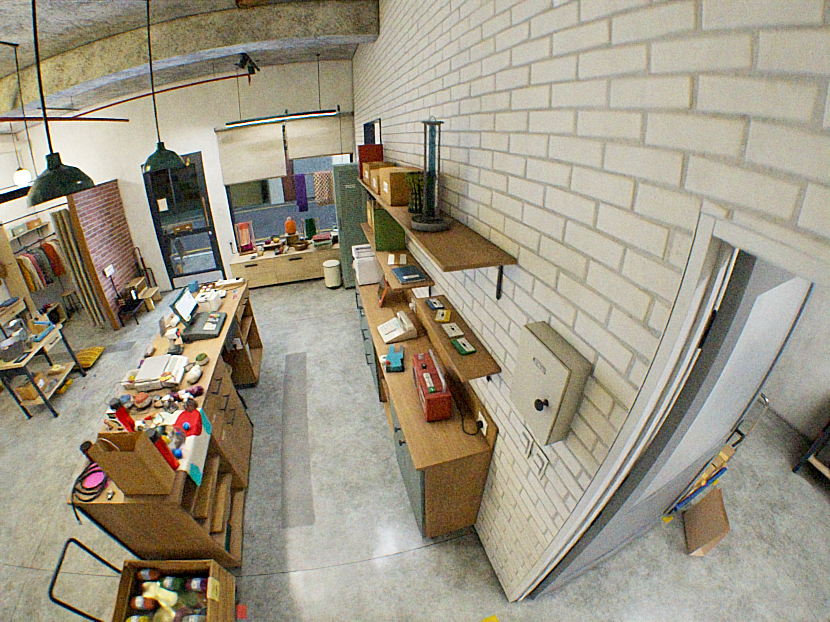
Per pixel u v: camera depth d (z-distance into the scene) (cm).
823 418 174.3
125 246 414.9
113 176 380.1
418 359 169.9
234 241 500.0
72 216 291.9
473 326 146.0
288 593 139.2
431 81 144.0
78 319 404.8
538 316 95.5
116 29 151.0
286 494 200.1
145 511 104.6
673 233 48.2
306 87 424.8
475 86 104.9
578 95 61.6
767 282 48.8
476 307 139.1
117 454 90.4
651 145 48.1
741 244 36.0
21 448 178.0
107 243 365.0
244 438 216.1
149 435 106.1
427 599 141.9
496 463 139.0
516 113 86.2
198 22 181.4
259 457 226.1
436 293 191.6
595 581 140.8
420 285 188.4
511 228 102.2
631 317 61.1
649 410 60.0
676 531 156.9
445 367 189.5
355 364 333.0
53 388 231.6
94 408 244.4
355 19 220.3
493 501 147.2
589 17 50.4
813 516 128.1
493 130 100.9
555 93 68.4
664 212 49.0
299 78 414.9
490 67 92.1
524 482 114.5
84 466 106.5
